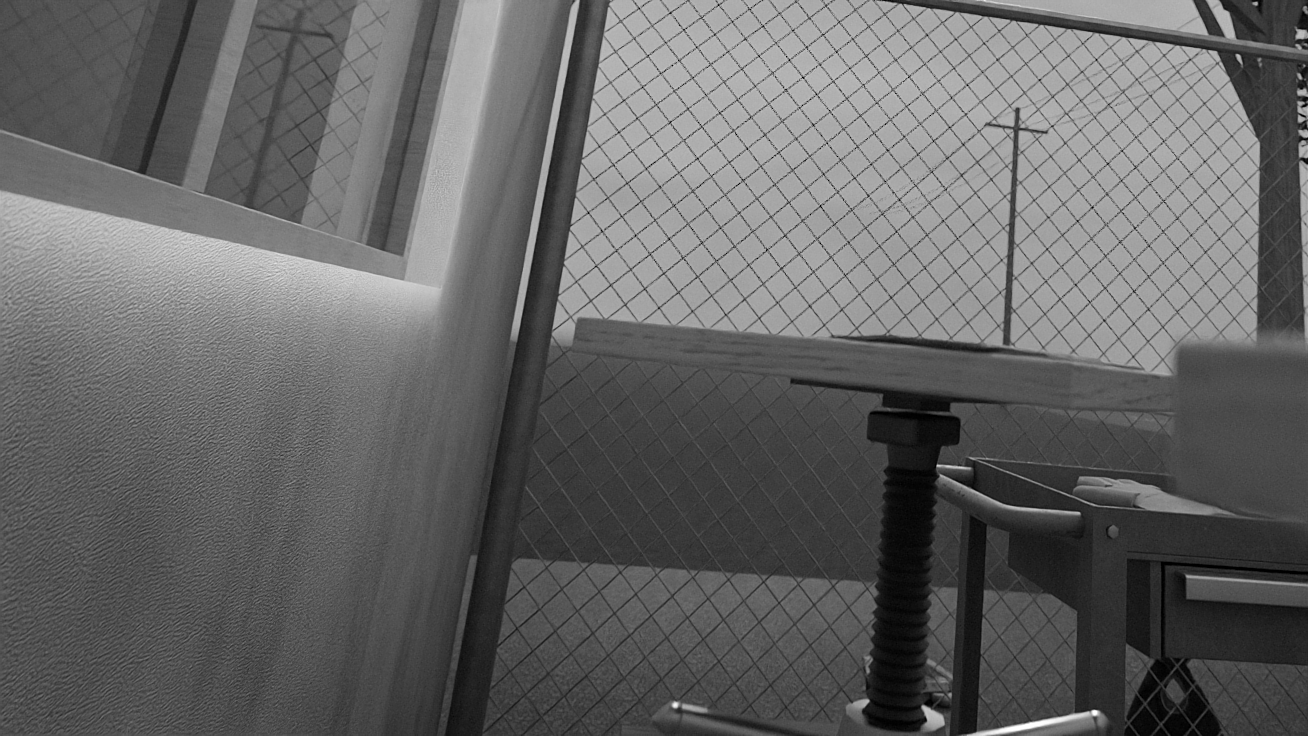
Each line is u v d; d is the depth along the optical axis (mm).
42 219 514
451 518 1872
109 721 663
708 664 3415
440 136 1545
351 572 1217
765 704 3087
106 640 643
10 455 516
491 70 1628
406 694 1683
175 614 740
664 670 3308
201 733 823
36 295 518
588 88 2470
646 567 4748
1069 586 1235
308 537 1029
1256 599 1039
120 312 602
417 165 1495
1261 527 1082
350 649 1267
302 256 1046
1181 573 1043
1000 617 4465
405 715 1702
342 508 1138
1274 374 117
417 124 1510
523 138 2068
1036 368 449
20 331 509
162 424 676
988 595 4875
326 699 1189
